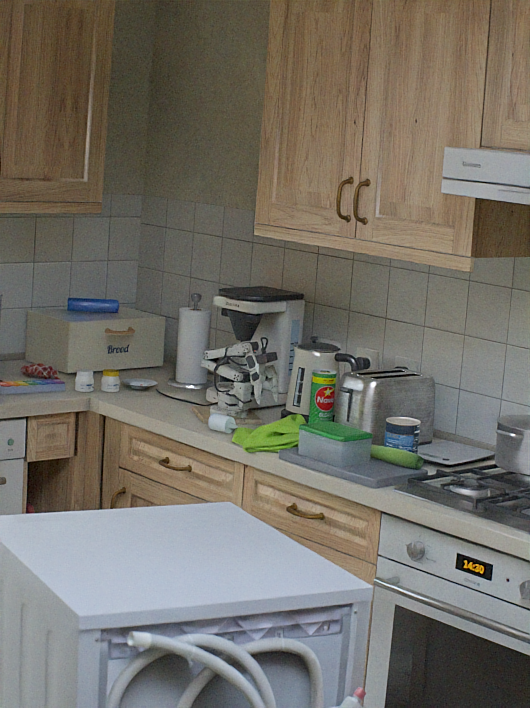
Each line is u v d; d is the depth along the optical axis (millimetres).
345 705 2795
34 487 4509
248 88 4627
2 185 4294
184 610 2637
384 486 3502
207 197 4806
